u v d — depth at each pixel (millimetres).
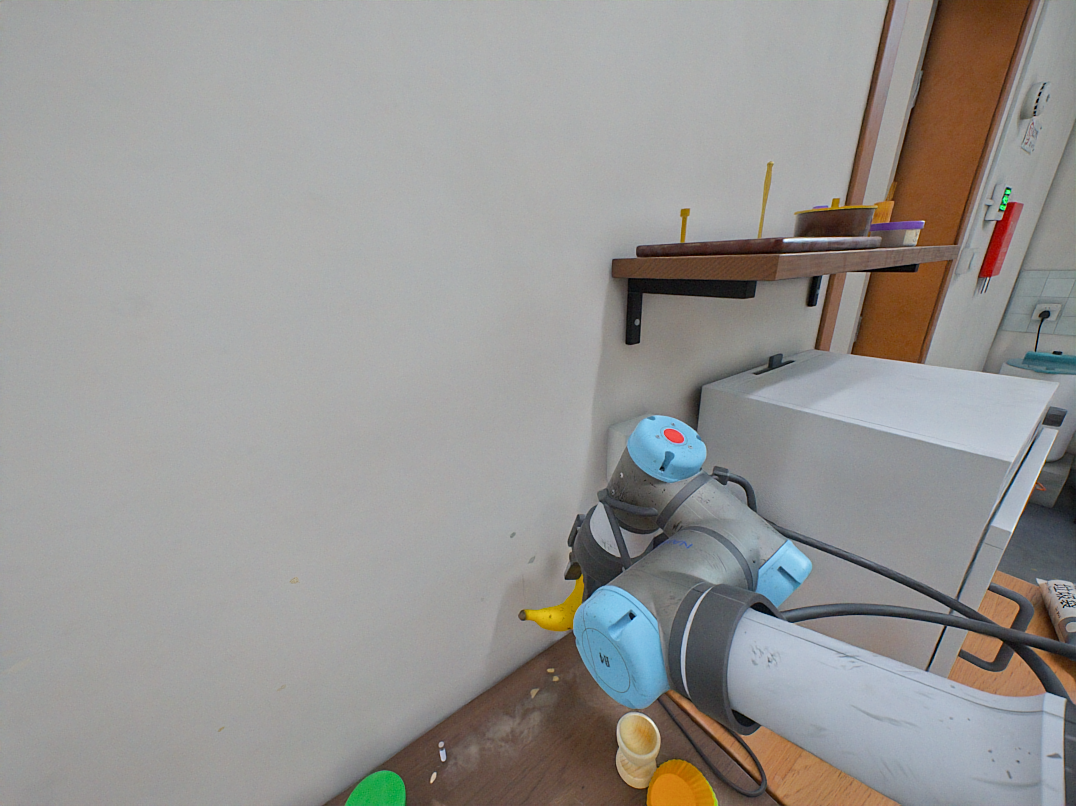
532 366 472
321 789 454
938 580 471
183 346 286
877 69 750
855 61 712
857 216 558
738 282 408
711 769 474
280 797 427
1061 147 2097
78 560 284
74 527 278
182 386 292
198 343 291
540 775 473
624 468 356
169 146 257
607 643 230
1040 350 2379
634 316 531
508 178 394
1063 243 2231
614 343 543
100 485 280
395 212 343
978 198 1428
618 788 459
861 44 708
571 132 421
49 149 231
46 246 239
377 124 319
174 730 349
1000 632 242
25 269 237
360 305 346
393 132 327
